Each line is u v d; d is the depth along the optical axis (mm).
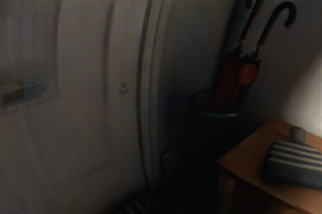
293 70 746
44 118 144
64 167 209
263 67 777
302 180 435
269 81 784
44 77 123
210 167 671
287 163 487
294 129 628
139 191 547
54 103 175
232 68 538
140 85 454
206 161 652
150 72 472
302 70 737
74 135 251
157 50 464
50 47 133
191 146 637
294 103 777
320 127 771
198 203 685
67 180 214
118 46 336
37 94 85
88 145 306
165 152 669
